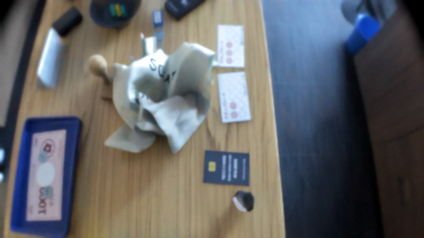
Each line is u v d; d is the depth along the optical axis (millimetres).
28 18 1498
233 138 394
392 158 1101
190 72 363
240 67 425
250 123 400
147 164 382
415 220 926
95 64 341
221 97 410
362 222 1235
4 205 1227
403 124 1013
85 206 365
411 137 962
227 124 399
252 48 435
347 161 1314
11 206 346
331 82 1429
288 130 1351
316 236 1218
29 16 1507
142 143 330
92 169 379
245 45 436
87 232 356
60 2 463
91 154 385
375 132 1235
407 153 993
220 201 370
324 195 1268
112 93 392
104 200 368
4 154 1257
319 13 1557
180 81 366
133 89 357
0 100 1289
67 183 368
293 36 1503
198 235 358
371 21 1344
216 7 456
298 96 1402
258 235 359
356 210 1250
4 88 1321
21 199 360
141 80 361
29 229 350
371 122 1268
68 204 350
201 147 390
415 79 905
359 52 1335
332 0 1593
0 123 1299
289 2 1572
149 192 372
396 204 1068
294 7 1563
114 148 388
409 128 973
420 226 888
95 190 371
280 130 1351
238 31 442
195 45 346
